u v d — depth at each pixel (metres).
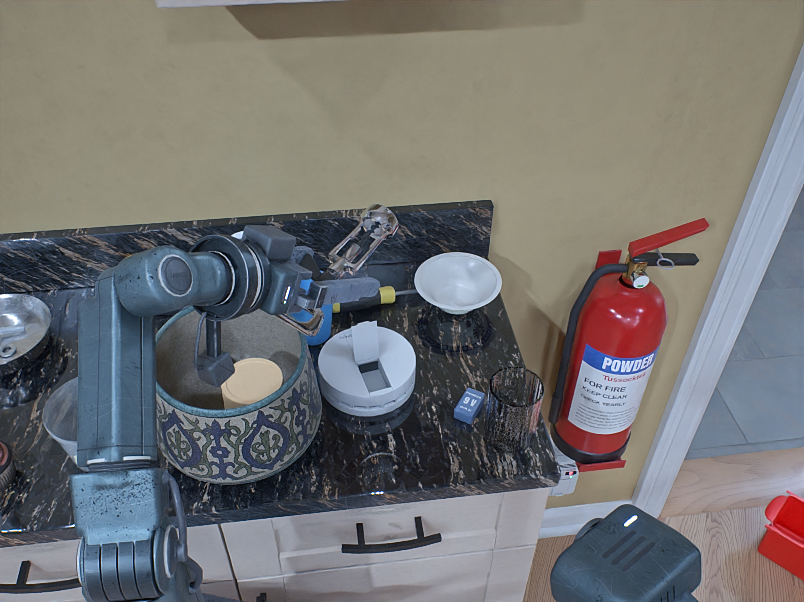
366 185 1.155
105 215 1.130
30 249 1.129
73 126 1.029
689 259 1.205
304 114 1.062
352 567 1.072
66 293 1.179
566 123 1.128
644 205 1.253
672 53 1.073
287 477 0.935
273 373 0.917
